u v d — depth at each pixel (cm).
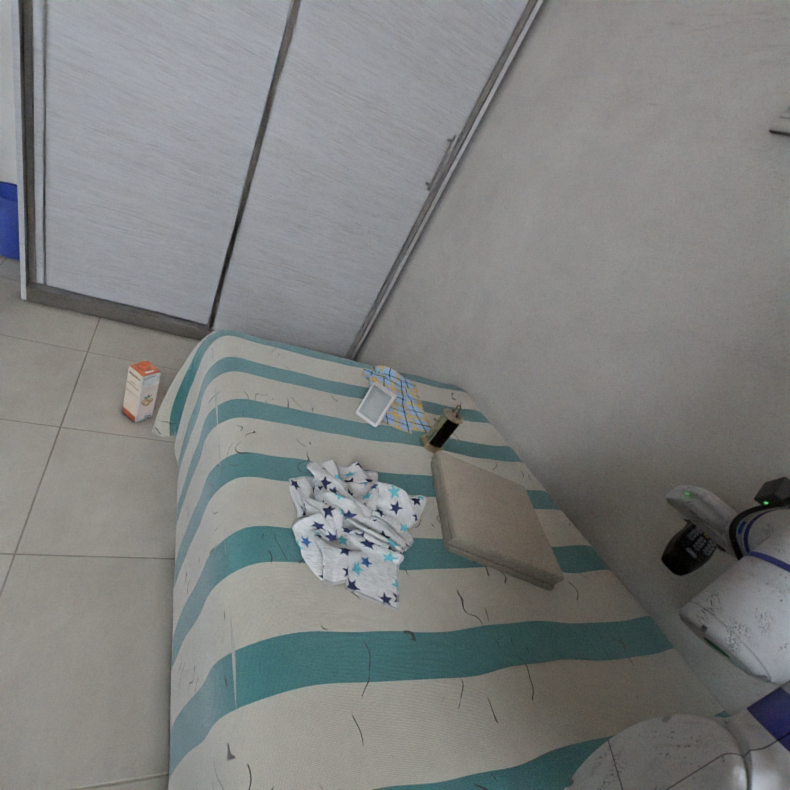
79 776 71.1
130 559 103.6
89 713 78.0
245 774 40.4
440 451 90.8
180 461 110.2
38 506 105.2
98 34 127.3
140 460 128.8
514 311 132.2
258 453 73.5
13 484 107.2
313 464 75.8
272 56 138.5
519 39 144.5
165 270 178.1
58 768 70.9
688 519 74.4
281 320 201.3
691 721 29.7
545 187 128.6
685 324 89.5
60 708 77.0
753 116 84.4
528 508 86.3
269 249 177.6
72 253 166.7
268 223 170.5
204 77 138.7
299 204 167.9
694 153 93.0
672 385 90.0
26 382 135.9
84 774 71.5
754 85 85.0
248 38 134.4
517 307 131.4
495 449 110.6
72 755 72.8
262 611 51.7
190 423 103.7
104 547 103.4
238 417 79.7
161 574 103.6
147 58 133.0
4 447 114.5
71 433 126.8
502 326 135.7
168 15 127.5
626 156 106.9
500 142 149.6
